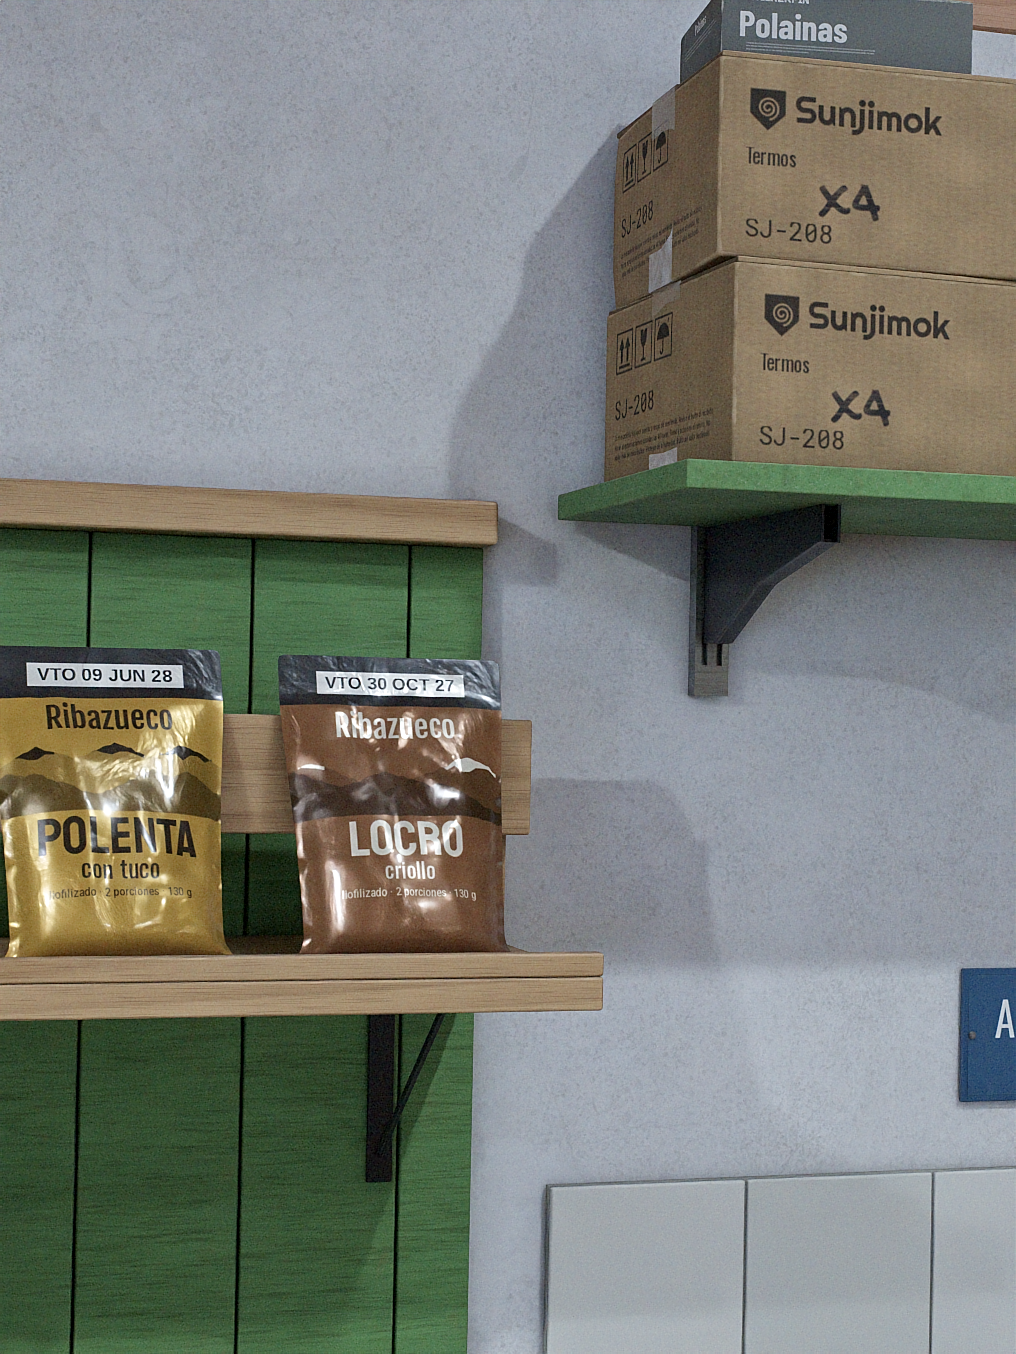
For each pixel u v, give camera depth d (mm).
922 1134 1743
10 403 1558
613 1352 1660
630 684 1681
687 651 1694
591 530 1674
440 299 1644
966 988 1749
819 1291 1706
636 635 1683
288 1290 1586
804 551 1514
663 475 1445
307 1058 1592
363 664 1488
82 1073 1548
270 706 1588
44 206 1566
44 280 1565
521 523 1659
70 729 1404
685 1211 1677
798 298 1454
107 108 1579
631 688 1682
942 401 1487
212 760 1439
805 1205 1704
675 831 1690
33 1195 1538
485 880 1444
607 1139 1672
